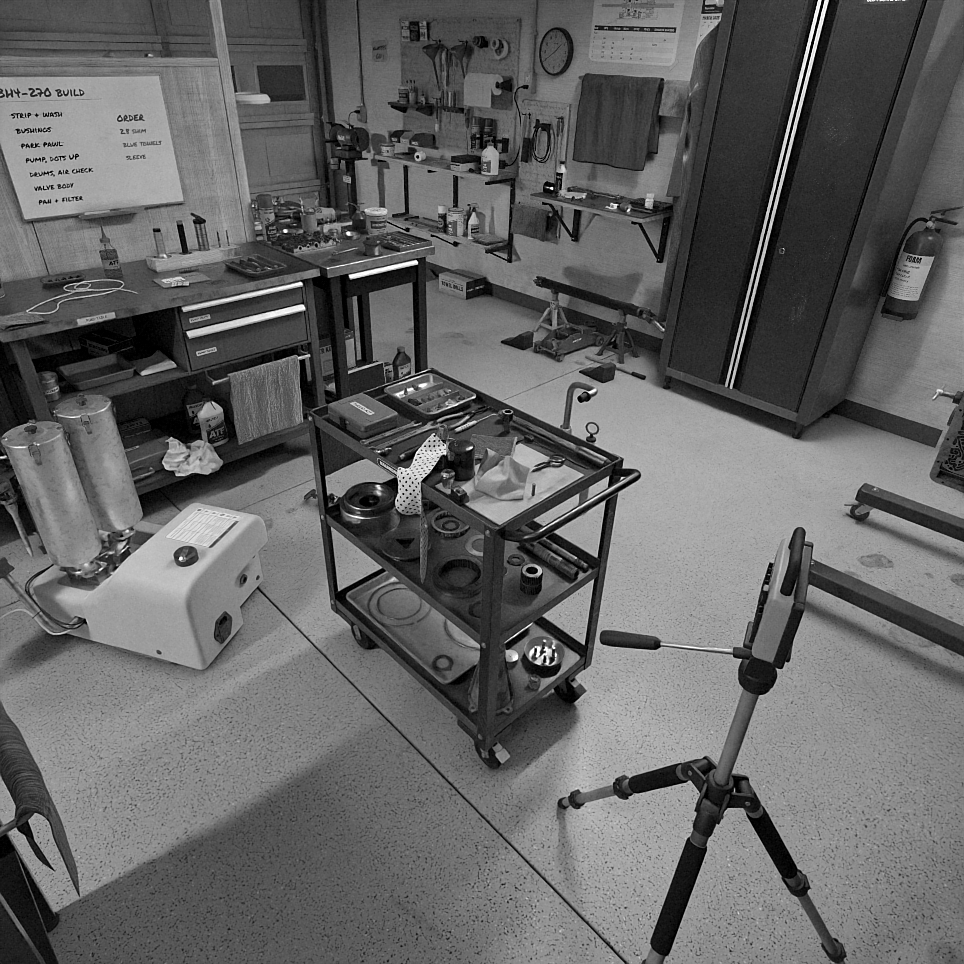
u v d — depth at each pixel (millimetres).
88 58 2532
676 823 1810
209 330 2659
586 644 2059
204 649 2154
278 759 1945
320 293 3734
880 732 2064
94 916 1599
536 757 1965
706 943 1574
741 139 3226
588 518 2949
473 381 4101
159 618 2099
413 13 5028
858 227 3002
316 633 2353
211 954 1537
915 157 2997
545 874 1693
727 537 2855
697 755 1982
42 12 4554
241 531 2243
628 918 1614
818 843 1775
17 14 4475
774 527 2921
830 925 1613
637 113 3947
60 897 1633
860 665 2283
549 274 4964
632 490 3139
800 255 3217
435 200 5556
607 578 2622
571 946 1562
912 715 2119
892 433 3648
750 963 1543
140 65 2649
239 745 1980
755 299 3469
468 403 1970
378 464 1693
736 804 1189
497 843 1755
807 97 2991
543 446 1783
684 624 2424
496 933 1581
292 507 2975
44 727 2022
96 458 2199
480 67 4736
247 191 3116
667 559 2726
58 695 2119
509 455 1728
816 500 3100
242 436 2885
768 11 2965
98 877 1671
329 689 2154
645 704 2129
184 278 2698
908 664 2292
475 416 1925
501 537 1456
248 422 2873
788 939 1586
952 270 3208
